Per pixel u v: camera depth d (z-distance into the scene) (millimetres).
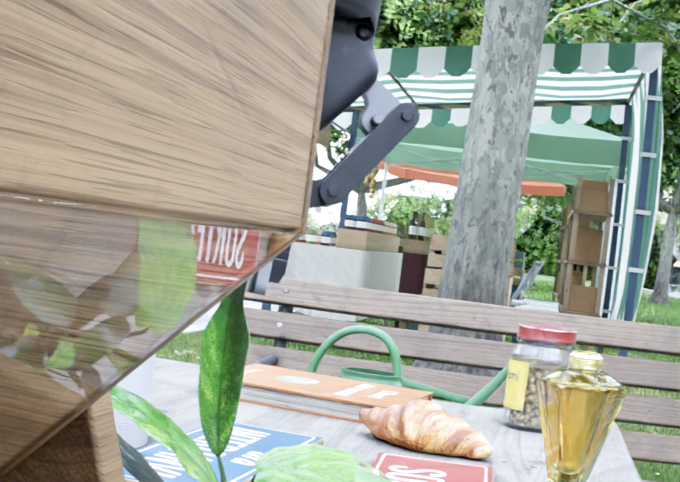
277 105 219
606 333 2391
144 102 148
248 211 208
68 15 121
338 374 2465
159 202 159
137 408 415
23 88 113
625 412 2327
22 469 296
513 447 948
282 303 2545
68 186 128
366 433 942
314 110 252
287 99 226
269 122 215
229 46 183
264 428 866
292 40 224
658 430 5088
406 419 881
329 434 917
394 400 1035
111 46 134
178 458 413
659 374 2340
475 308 2462
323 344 2240
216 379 456
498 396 2388
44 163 120
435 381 2423
